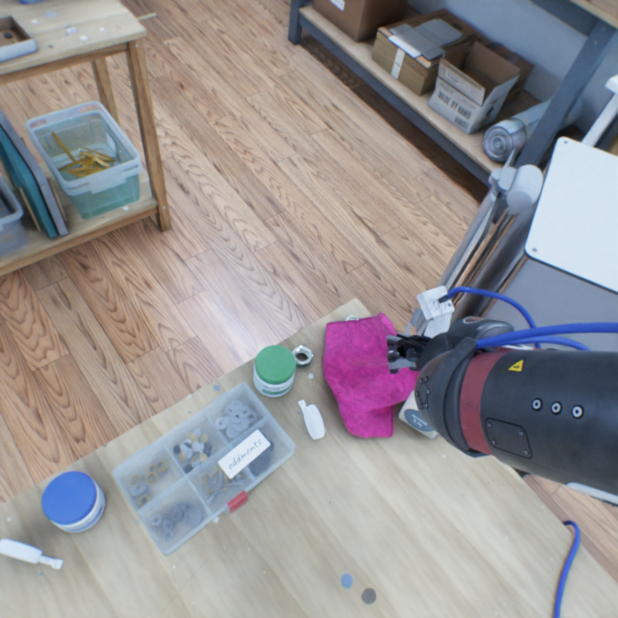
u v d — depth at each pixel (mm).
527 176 1163
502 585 733
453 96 2314
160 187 1935
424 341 740
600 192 1190
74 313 1873
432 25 2547
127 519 725
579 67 1762
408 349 723
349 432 828
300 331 920
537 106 2278
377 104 2741
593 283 1044
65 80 2559
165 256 2056
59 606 662
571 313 1152
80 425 1659
